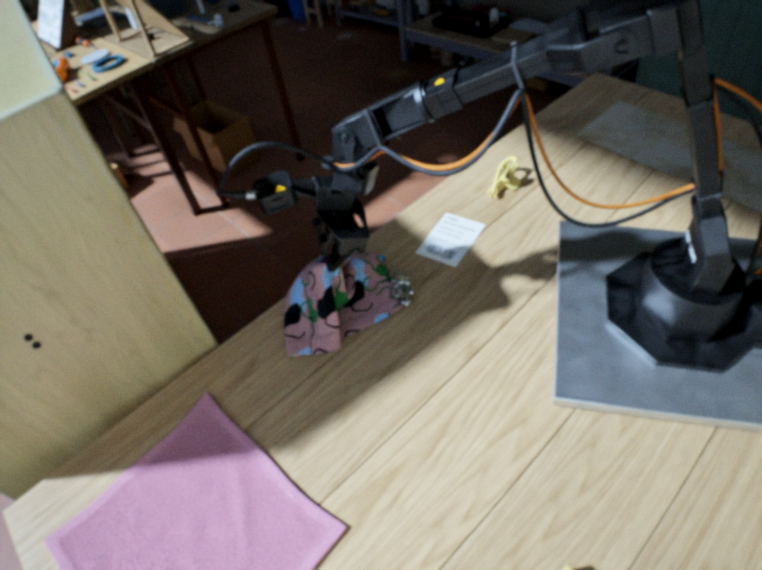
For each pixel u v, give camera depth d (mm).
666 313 596
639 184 871
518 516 526
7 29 703
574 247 757
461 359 672
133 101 3462
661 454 547
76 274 546
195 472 603
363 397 652
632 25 370
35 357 569
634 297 667
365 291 771
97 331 606
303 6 4038
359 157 602
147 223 2416
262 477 589
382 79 3149
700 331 589
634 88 1106
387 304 748
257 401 667
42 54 559
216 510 566
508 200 882
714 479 518
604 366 612
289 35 3944
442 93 484
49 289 535
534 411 607
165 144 2099
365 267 787
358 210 637
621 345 629
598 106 1066
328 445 612
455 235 836
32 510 592
